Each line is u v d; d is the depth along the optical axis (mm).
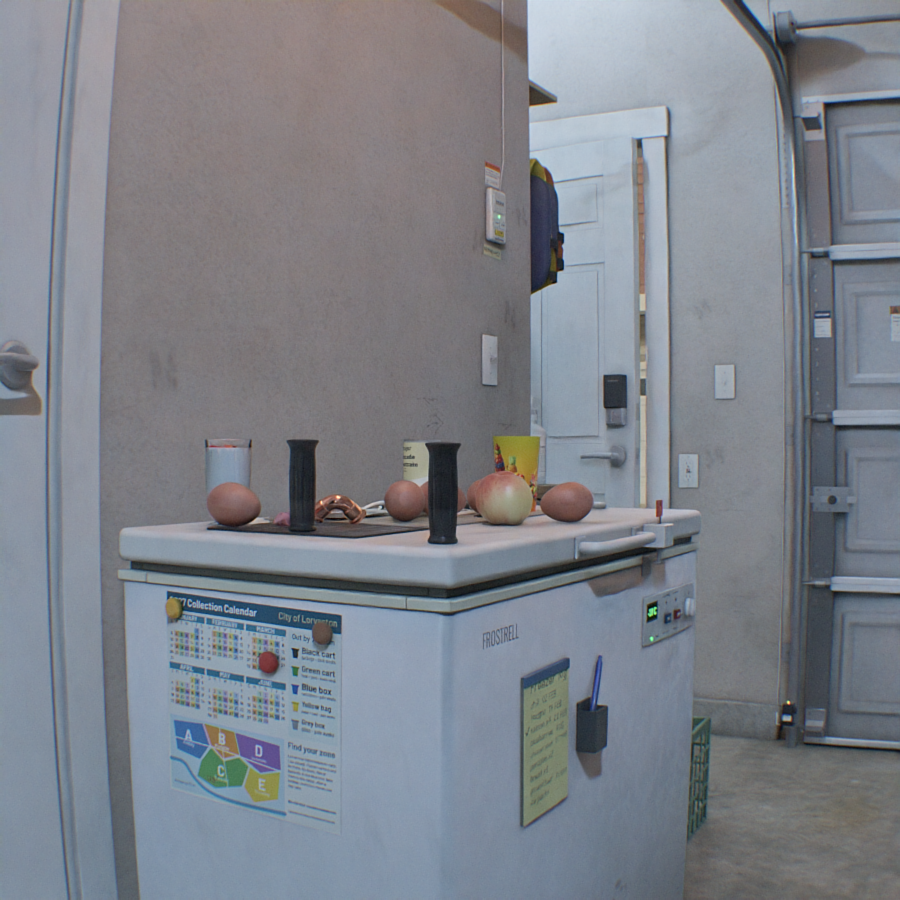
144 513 1684
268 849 1375
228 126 1838
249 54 1878
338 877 1319
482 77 2603
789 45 3621
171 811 1461
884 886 2274
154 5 1672
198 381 1788
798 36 3603
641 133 3882
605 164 3892
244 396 1886
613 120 3935
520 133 2772
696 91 3797
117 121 1618
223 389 1840
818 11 3562
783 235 3648
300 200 2012
